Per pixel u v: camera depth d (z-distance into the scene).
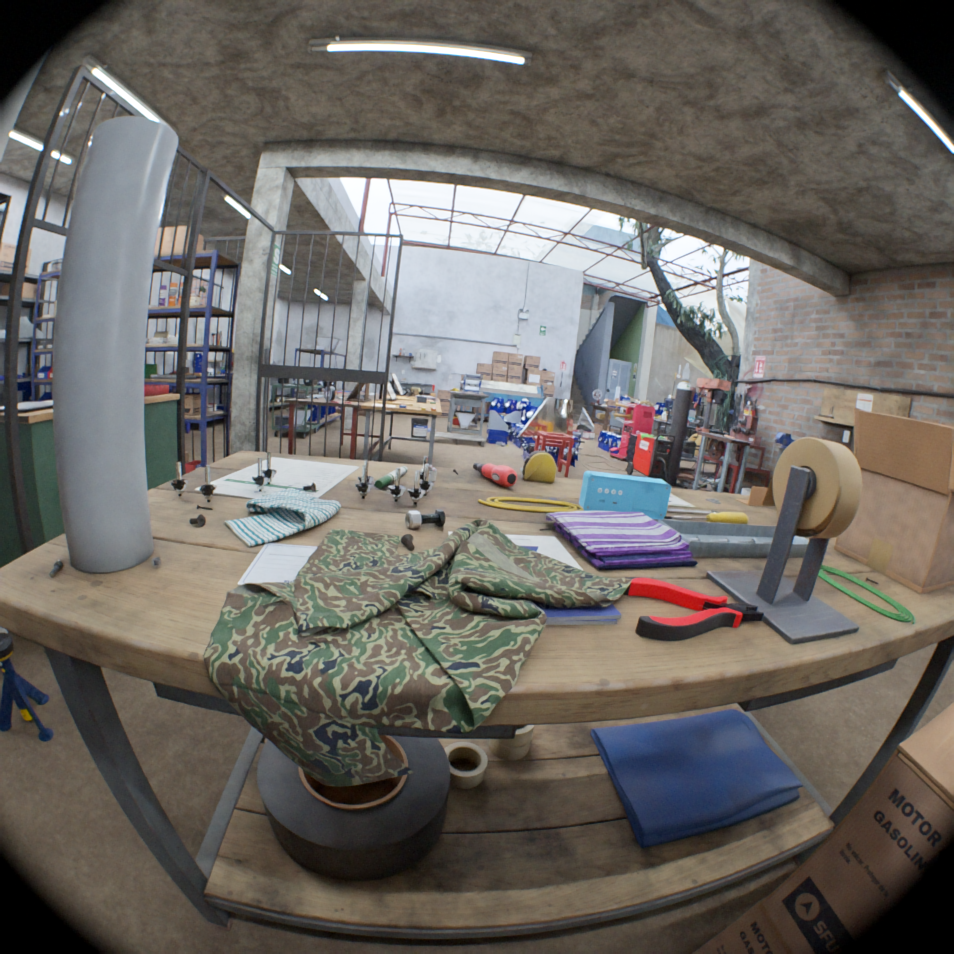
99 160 0.228
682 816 0.688
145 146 0.251
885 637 0.335
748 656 0.324
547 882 0.586
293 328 11.202
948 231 1.579
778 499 0.430
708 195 2.832
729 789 0.746
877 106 0.991
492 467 0.896
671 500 0.908
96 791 0.664
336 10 1.253
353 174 2.922
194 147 2.496
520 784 0.839
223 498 0.597
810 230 2.762
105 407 0.302
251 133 2.448
